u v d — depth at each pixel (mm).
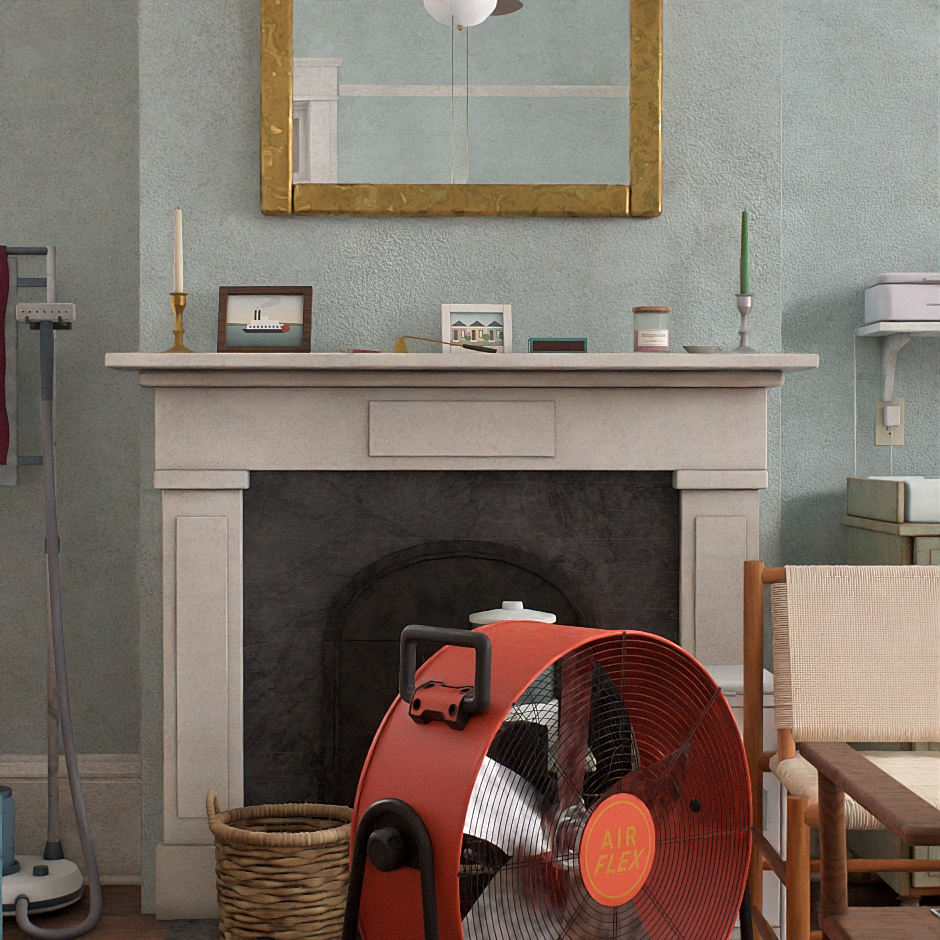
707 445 3924
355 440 3908
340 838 3606
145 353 3748
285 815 3850
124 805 4240
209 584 3905
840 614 3379
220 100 3938
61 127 4229
